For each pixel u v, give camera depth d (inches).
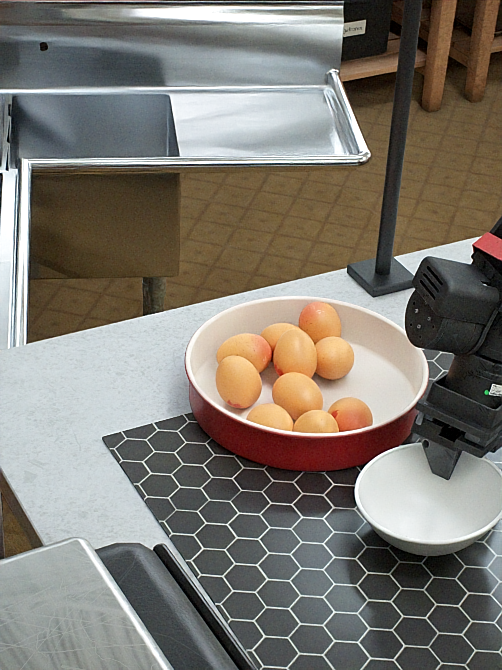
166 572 16.55
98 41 107.52
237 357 55.03
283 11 108.65
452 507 50.85
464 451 50.93
